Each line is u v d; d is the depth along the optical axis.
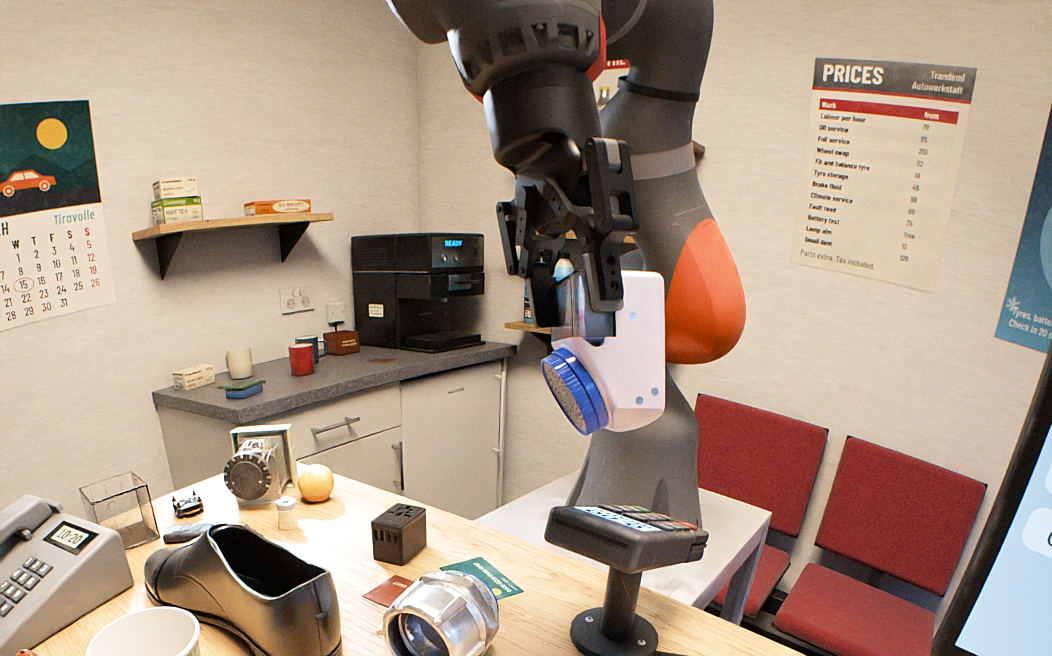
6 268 1.232
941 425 1.360
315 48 1.498
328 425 1.714
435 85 1.796
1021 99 0.819
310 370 1.748
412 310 2.042
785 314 1.522
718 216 1.494
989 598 0.293
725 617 1.196
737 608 1.167
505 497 2.628
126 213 1.398
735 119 1.297
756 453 1.736
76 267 1.373
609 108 0.577
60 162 1.189
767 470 1.732
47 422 1.520
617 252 0.323
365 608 0.607
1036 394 0.234
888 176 1.126
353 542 0.721
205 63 1.303
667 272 0.690
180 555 0.585
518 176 0.356
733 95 1.259
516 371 2.274
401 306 1.997
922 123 0.997
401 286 1.924
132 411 1.713
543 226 0.356
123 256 1.458
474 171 1.916
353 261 2.000
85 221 1.325
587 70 0.290
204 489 0.879
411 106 1.873
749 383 1.708
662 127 0.560
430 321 2.130
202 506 0.802
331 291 2.057
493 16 0.262
